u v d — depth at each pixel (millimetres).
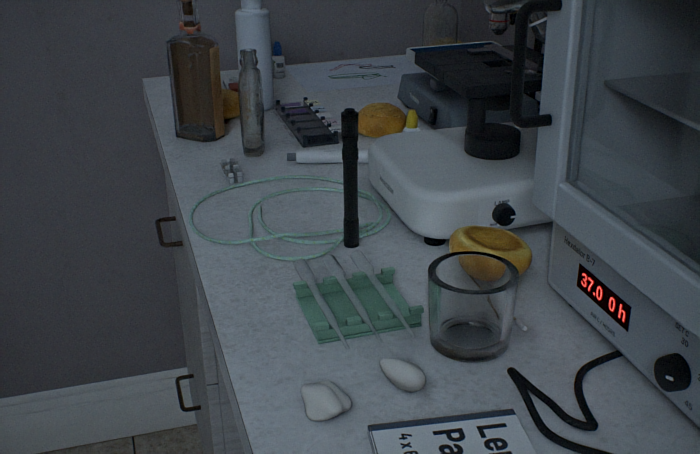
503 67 862
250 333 703
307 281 783
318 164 1053
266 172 1031
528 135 960
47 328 1611
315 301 744
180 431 1765
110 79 1458
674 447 564
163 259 1623
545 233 867
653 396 616
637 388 625
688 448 563
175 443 1730
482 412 591
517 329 703
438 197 816
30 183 1490
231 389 652
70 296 1598
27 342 1611
